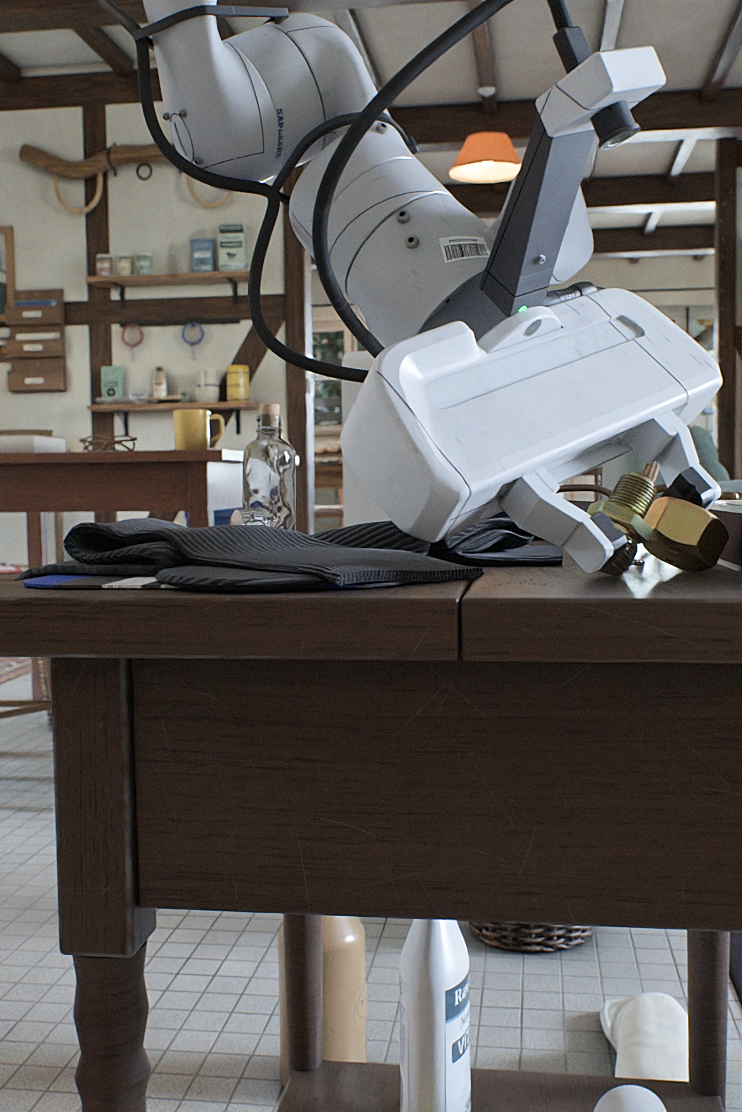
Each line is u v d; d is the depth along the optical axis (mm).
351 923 1218
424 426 463
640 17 5053
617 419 513
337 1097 888
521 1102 878
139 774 491
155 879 493
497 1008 1406
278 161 587
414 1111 797
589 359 532
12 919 1715
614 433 513
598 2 4889
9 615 452
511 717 467
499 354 511
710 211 8758
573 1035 1335
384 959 1554
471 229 527
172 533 527
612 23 4938
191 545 524
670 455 538
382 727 475
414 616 430
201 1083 1239
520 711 467
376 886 480
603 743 463
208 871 490
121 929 491
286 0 4349
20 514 5722
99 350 5608
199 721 486
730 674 454
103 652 448
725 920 461
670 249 9238
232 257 5353
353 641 434
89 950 493
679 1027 1216
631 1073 1165
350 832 480
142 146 5429
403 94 6020
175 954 1580
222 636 441
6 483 2709
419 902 478
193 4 548
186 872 491
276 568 475
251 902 488
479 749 470
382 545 574
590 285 591
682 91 6015
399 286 523
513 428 484
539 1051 1299
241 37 576
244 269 5356
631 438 547
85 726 487
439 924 806
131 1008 501
